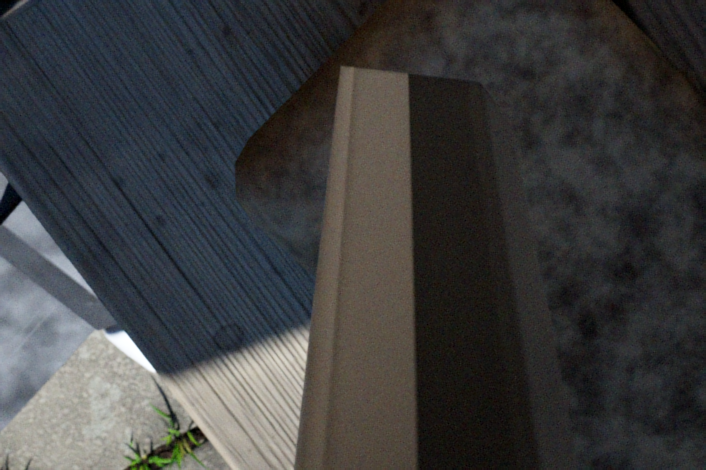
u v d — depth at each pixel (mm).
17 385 946
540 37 189
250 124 238
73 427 1143
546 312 55
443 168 63
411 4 192
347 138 65
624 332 200
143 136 239
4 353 940
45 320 934
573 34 189
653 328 200
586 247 197
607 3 194
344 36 234
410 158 64
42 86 236
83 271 245
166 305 246
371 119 68
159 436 1145
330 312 50
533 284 56
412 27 191
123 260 244
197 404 251
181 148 239
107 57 235
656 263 197
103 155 239
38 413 1140
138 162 240
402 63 191
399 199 60
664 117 193
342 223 57
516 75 190
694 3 233
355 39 198
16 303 931
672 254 197
